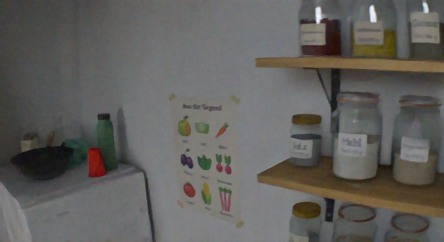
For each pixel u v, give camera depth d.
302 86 0.847
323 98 0.815
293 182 0.665
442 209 0.474
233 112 1.006
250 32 0.920
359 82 0.748
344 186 0.622
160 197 1.321
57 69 1.557
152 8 1.170
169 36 1.133
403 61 0.489
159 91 1.212
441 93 0.623
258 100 0.942
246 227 1.049
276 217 0.967
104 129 1.275
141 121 1.315
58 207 1.009
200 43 1.045
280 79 0.885
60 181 1.166
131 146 1.394
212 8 0.991
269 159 0.950
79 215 1.079
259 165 0.976
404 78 0.675
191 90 1.104
